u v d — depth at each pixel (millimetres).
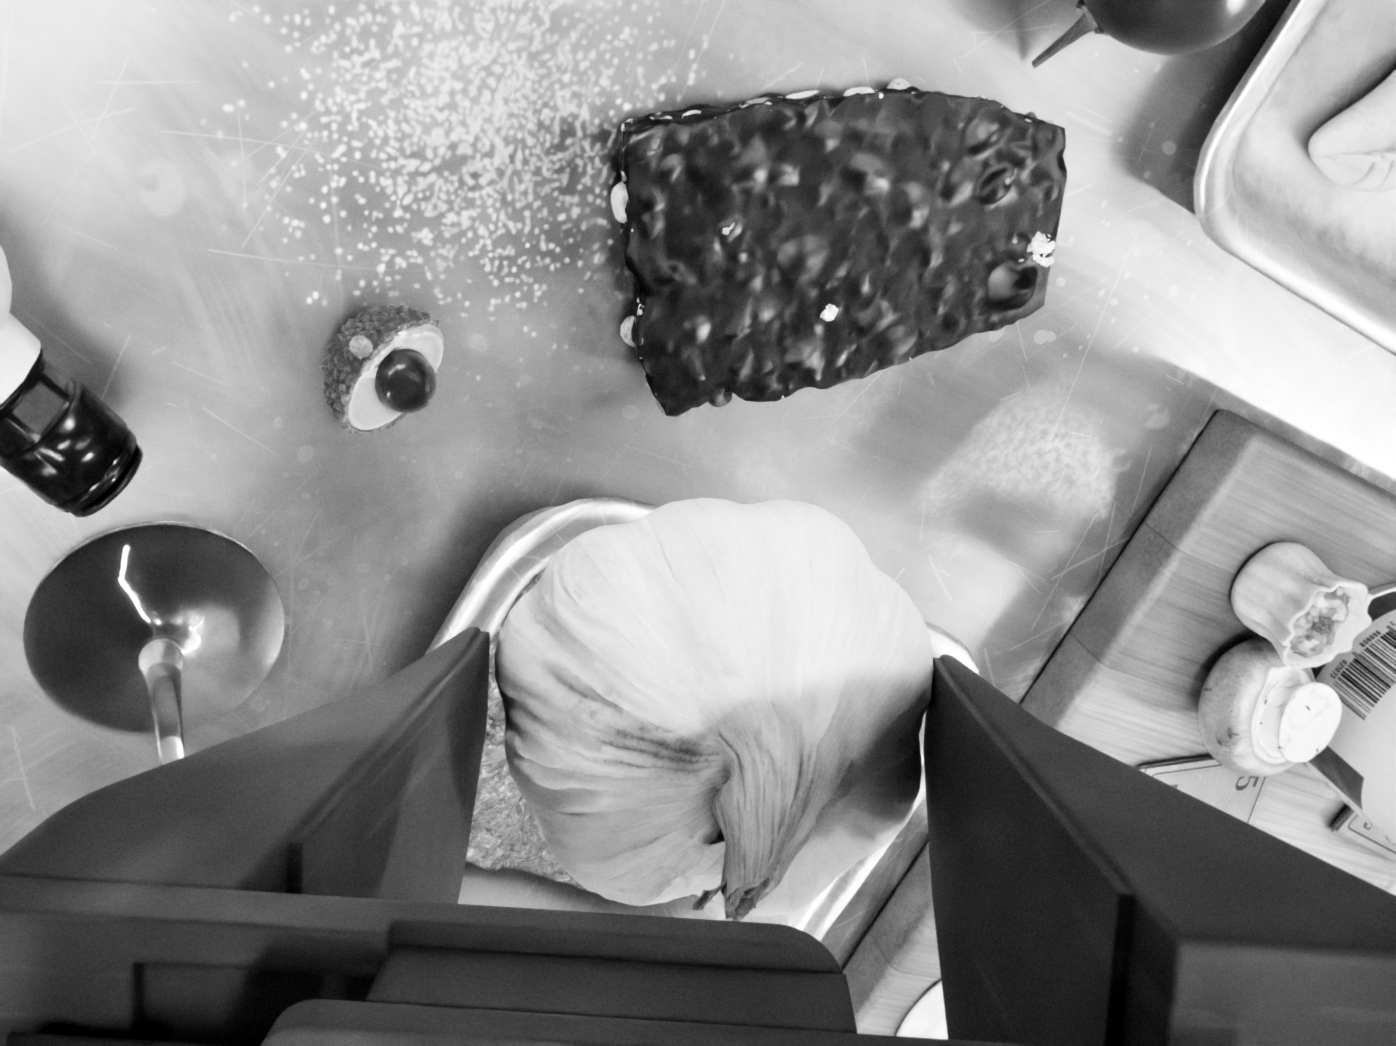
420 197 384
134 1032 94
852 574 164
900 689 162
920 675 166
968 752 151
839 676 157
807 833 151
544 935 94
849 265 413
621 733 156
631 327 413
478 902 450
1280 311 507
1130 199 463
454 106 376
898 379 465
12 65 337
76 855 101
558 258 406
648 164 379
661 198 385
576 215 401
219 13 346
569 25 376
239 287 379
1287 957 97
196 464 398
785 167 392
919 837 574
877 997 574
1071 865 116
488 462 429
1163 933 100
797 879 165
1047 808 123
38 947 93
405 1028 81
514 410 423
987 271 431
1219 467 508
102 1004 93
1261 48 430
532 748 164
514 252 400
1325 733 526
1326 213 491
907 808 168
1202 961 97
